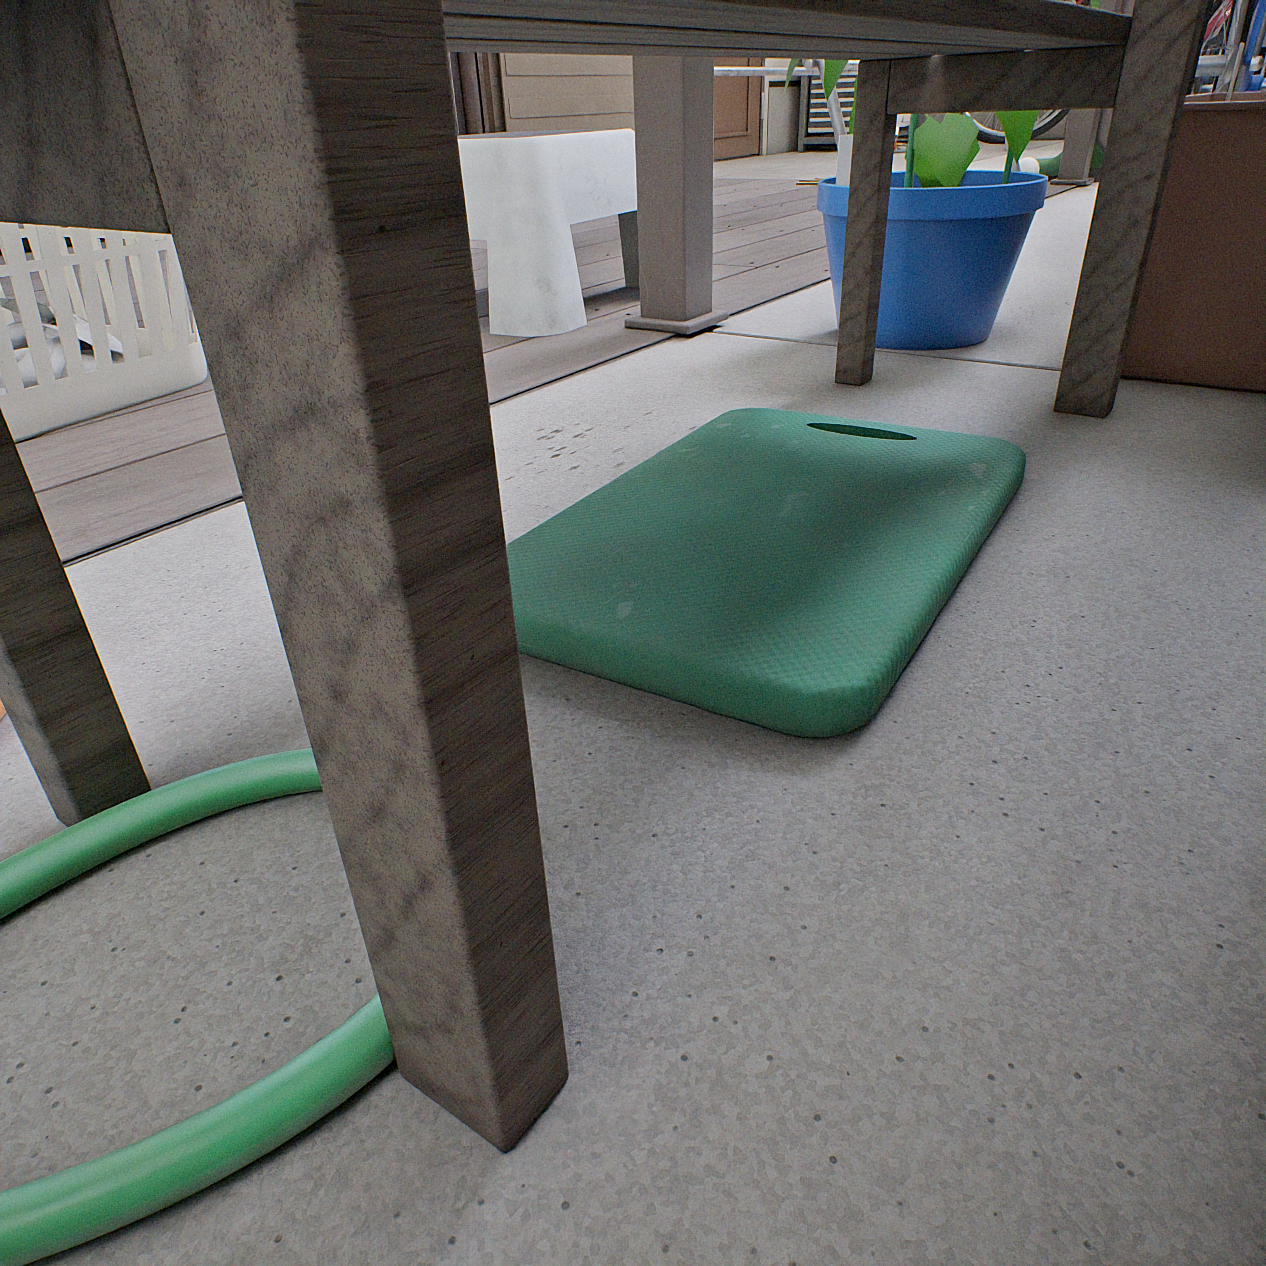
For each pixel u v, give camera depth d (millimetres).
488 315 1291
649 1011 298
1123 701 438
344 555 171
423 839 202
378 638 177
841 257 1037
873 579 496
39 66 159
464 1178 254
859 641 441
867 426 725
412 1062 268
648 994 304
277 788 390
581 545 549
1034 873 344
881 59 786
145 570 606
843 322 905
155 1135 250
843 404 873
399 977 245
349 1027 276
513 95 3084
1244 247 805
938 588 493
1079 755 404
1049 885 339
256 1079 282
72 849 353
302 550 179
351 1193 251
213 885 354
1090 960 309
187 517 682
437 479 166
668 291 1134
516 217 1107
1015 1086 271
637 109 1054
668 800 388
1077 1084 271
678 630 456
